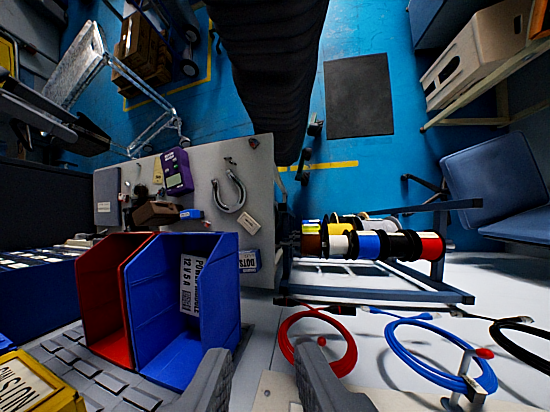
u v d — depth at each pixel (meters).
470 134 0.972
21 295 0.258
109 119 1.894
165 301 0.281
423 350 0.259
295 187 1.333
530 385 0.174
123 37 1.284
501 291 0.433
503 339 0.185
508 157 0.610
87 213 0.697
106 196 0.666
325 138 1.245
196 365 0.240
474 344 0.253
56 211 0.581
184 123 1.580
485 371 0.146
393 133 1.111
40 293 0.287
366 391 0.190
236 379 0.229
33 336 0.269
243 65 0.465
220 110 1.466
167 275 0.288
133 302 0.222
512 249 0.907
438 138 1.034
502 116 0.828
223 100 1.452
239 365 0.255
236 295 0.291
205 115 1.511
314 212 1.306
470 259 0.832
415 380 0.206
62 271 0.328
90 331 0.265
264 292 0.539
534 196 0.587
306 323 0.366
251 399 0.199
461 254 0.966
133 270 0.224
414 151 1.085
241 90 0.518
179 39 1.547
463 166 0.664
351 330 0.333
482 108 0.933
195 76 1.502
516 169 0.604
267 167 0.483
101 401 0.178
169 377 0.216
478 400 0.128
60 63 0.744
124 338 0.291
